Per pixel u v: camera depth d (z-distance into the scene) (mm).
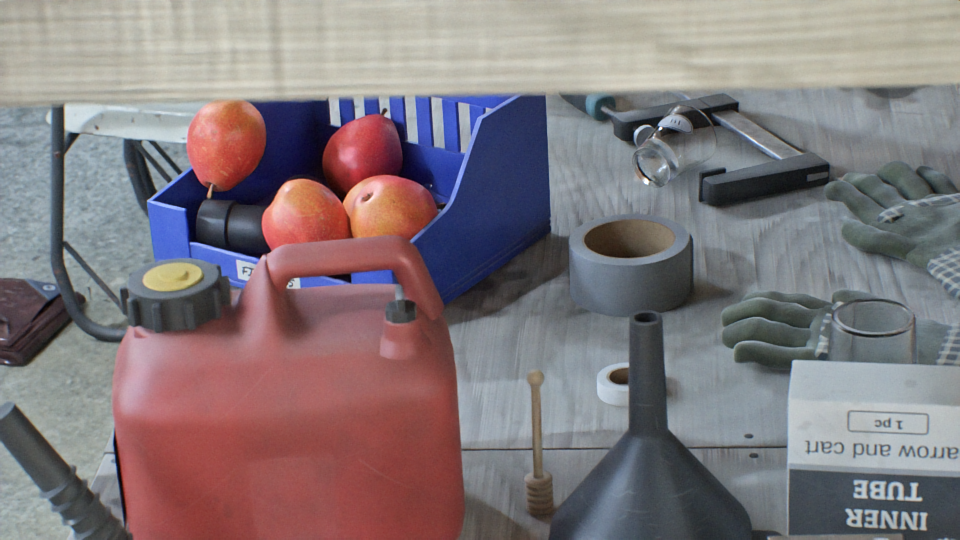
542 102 1953
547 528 1564
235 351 1462
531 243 1986
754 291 1820
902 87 2284
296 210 1838
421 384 1466
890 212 1948
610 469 1496
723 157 2146
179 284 1470
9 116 5176
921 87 2282
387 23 836
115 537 1385
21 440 1350
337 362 1462
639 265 1830
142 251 4454
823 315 1772
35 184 4798
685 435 1670
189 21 842
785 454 1637
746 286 1891
